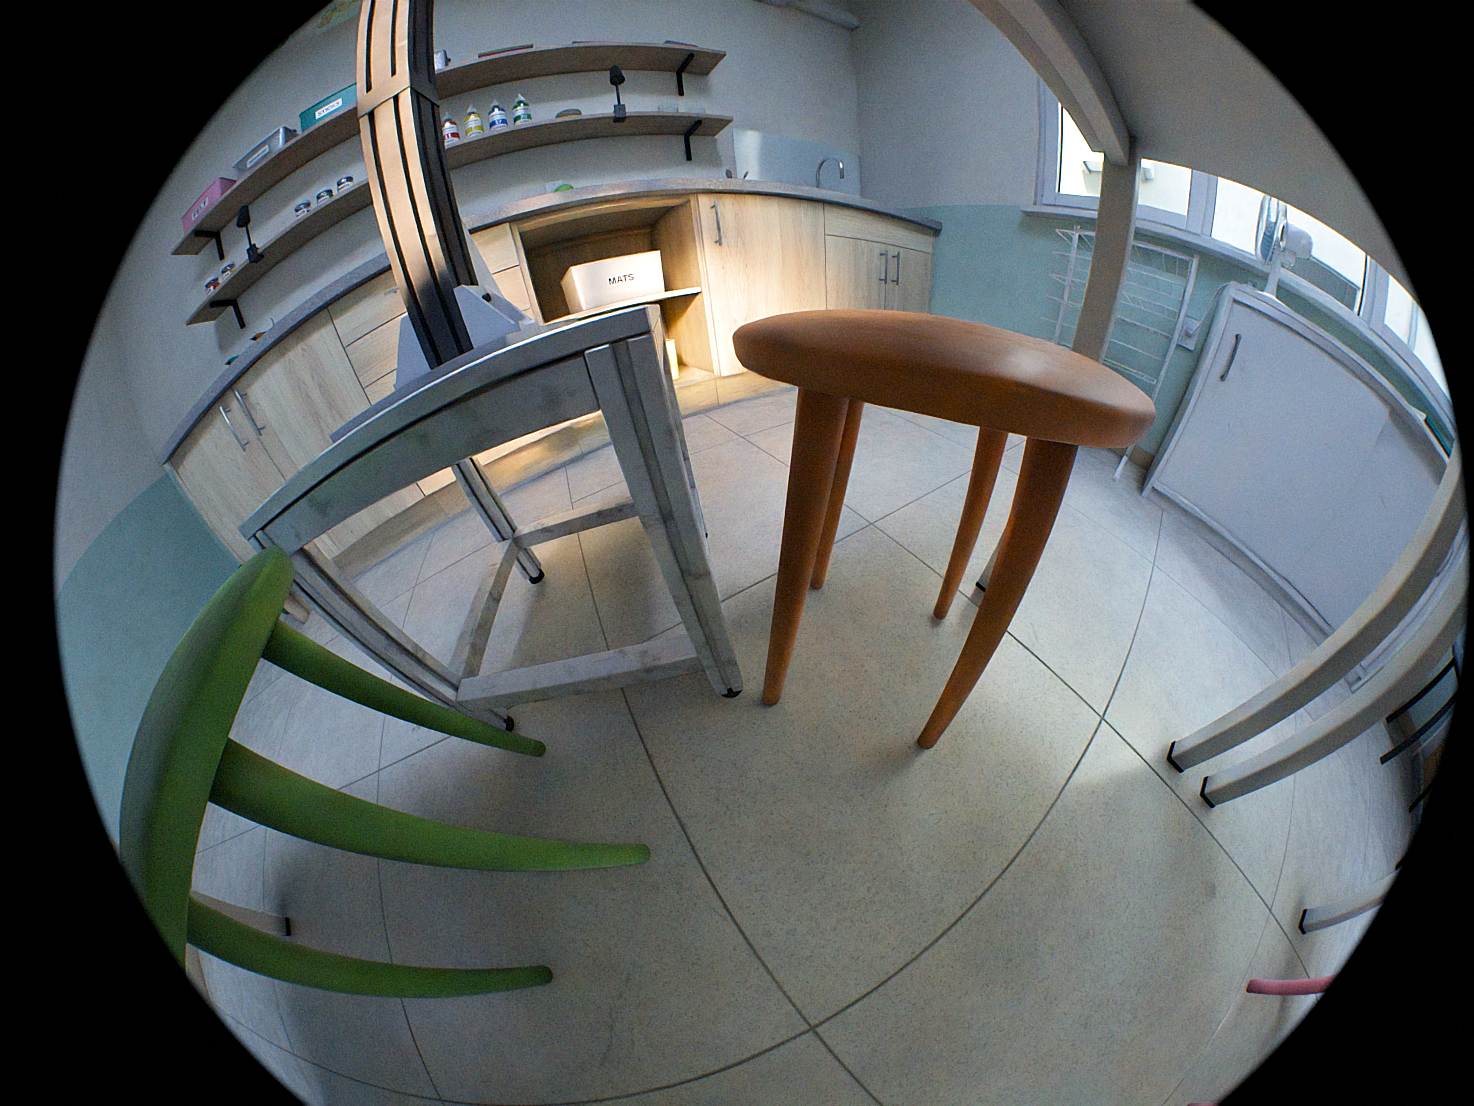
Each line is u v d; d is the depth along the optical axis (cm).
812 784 37.3
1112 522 66.8
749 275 97.8
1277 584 32.9
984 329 20.5
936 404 10.6
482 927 20.6
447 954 15.9
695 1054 13.0
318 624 61.7
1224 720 18.3
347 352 42.2
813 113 85.6
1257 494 35.7
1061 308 87.4
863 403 31.9
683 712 45.7
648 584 64.6
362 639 21.2
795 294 110.9
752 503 81.1
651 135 73.1
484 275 22.2
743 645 53.4
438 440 14.5
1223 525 49.2
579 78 40.4
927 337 13.0
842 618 55.5
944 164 84.9
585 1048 11.6
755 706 45.8
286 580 7.5
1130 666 39.0
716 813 35.3
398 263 13.3
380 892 18.5
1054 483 14.8
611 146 70.2
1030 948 16.8
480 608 44.5
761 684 48.3
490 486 51.9
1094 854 22.0
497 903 23.7
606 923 24.5
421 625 60.0
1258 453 32.2
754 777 38.5
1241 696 25.3
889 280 124.6
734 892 28.1
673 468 21.0
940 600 49.8
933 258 125.6
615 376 16.0
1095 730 33.9
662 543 24.9
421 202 10.7
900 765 37.5
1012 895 22.3
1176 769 24.2
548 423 16.6
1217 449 44.9
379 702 17.2
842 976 19.8
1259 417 28.5
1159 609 45.2
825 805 35.1
